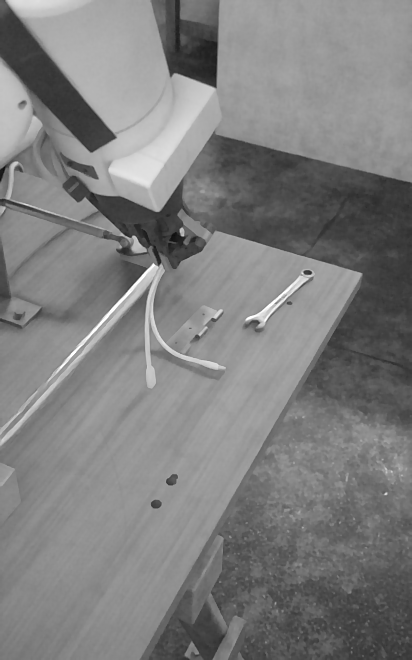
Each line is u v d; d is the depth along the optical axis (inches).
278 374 36.38
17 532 30.10
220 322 38.93
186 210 28.17
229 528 68.06
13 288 40.53
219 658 49.83
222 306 39.81
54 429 33.76
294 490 71.06
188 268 42.02
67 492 31.43
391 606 63.34
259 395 35.40
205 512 30.85
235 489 31.67
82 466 32.36
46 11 18.86
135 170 23.35
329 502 70.22
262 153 113.85
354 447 74.79
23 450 32.92
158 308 39.61
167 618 28.24
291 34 104.30
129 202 26.30
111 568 29.05
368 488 71.42
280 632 61.54
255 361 36.98
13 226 44.45
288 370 36.58
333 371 82.06
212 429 33.90
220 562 34.72
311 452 74.23
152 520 30.55
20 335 37.99
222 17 107.09
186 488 31.65
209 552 33.43
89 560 29.28
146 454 32.86
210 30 134.36
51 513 30.72
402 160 107.45
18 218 45.03
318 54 104.23
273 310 39.36
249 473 32.81
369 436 75.81
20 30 19.26
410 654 60.67
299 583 64.51
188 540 29.94
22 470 32.18
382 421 77.22
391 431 76.32
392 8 97.31
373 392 80.00
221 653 50.05
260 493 70.74
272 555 66.28
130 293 36.28
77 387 35.56
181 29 136.56
